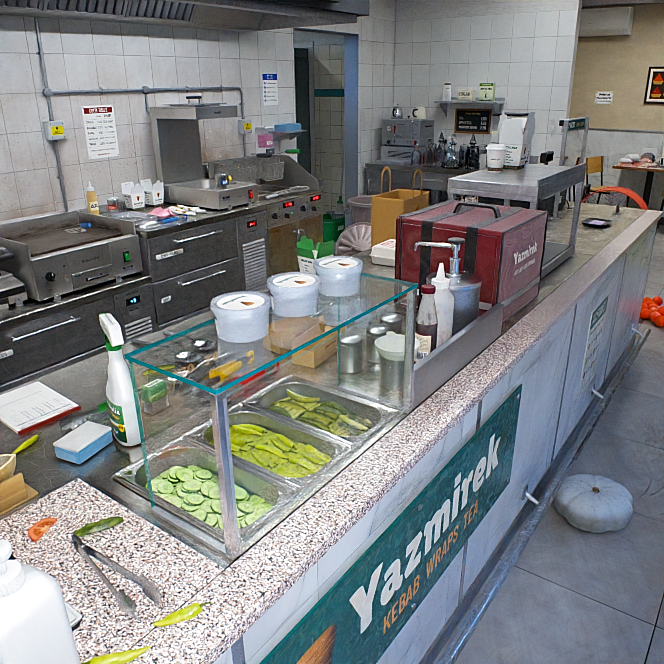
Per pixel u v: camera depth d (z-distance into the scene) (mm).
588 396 2883
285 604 976
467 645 1822
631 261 3082
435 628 1681
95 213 3471
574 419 2711
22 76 3107
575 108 7441
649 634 1840
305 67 6488
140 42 3626
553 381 2197
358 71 5482
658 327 4205
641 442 2851
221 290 3683
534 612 1933
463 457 1496
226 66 4217
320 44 6361
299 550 967
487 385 1499
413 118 5784
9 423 1326
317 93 6578
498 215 1907
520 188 2068
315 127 6736
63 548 972
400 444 1252
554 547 2209
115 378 1212
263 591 888
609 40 6980
